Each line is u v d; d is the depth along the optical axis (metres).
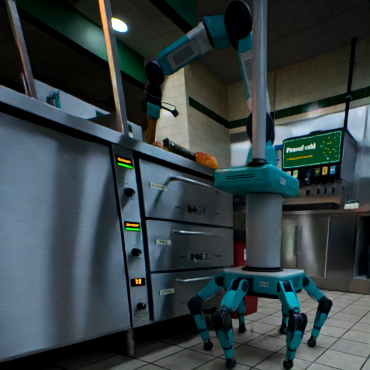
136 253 1.169
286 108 3.947
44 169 0.920
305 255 3.340
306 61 3.723
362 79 3.446
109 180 1.076
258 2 0.992
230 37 1.176
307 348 1.487
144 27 3.365
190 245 1.428
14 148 0.863
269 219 1.247
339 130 3.103
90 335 1.091
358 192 3.662
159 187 1.241
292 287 1.187
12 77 4.726
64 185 0.965
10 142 0.856
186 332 1.692
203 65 3.915
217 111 4.210
